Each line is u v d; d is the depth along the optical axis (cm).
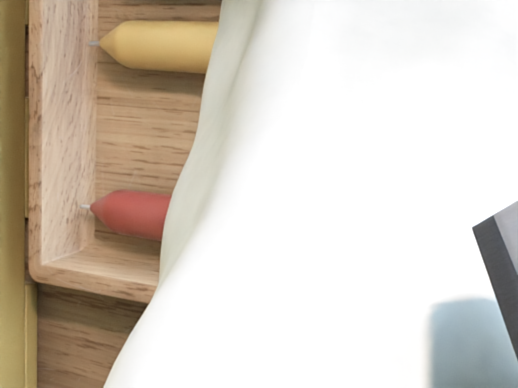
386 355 8.2
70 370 56.3
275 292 8.7
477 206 9.4
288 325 8.4
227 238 9.3
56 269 51.5
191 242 9.6
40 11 49.5
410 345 8.4
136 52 47.5
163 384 8.3
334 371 8.1
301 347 8.3
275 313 8.5
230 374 8.2
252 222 9.3
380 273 8.8
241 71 12.0
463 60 11.3
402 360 8.2
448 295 8.8
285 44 11.5
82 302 55.1
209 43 45.3
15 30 52.7
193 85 48.4
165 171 50.0
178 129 49.3
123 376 8.6
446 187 9.5
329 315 8.4
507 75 11.1
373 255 8.9
